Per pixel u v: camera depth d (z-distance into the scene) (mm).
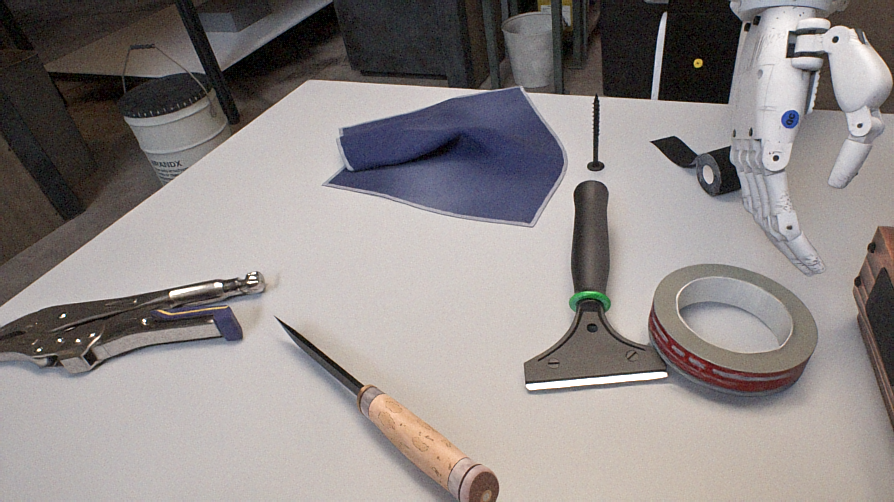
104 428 444
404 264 551
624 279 499
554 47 2449
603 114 728
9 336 523
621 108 734
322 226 616
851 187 556
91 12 4849
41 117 2331
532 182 627
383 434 409
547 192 609
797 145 622
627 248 529
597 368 418
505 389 426
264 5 3263
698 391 405
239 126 2765
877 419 373
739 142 414
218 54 2878
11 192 2070
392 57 2855
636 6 2230
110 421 448
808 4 355
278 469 398
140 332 491
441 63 2772
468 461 348
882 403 381
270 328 506
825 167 586
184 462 412
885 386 357
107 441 434
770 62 357
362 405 402
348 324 498
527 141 676
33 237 2161
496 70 2621
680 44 896
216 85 2657
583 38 2784
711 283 449
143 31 3357
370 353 469
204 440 424
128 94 2146
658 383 414
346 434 413
